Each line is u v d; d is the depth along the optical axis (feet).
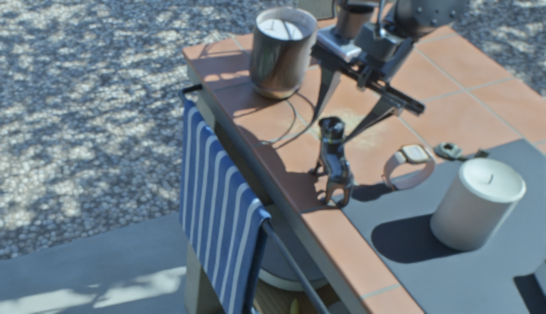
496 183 2.238
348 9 3.243
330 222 2.514
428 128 2.926
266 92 3.052
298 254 4.045
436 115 2.993
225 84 3.183
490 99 3.079
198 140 3.153
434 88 3.146
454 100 3.075
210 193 3.220
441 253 2.392
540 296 2.252
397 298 2.254
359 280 2.310
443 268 2.341
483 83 3.173
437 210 2.427
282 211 2.786
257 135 2.898
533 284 2.289
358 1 3.098
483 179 2.253
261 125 2.950
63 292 5.813
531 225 2.490
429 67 3.276
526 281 2.298
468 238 2.331
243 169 3.941
